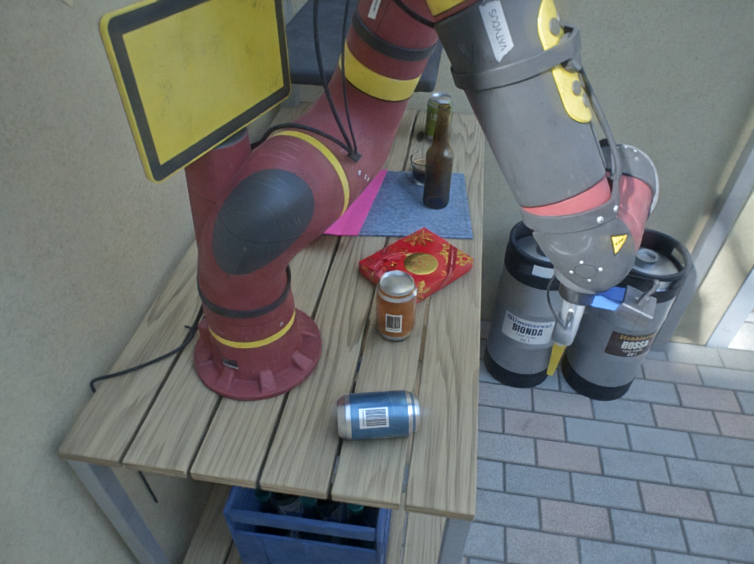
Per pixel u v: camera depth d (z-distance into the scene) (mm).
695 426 1822
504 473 1696
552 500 1630
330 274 1066
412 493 738
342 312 990
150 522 1158
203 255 703
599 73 1488
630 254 534
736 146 1564
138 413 828
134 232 980
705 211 1715
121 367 893
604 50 1448
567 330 736
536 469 1703
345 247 1128
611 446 1765
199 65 566
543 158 470
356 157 684
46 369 793
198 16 544
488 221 1862
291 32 1195
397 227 1173
